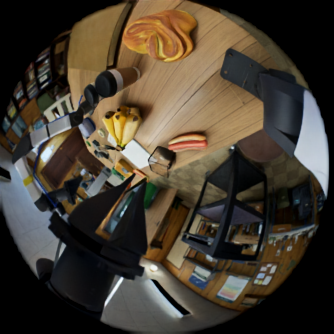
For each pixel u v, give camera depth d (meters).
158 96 0.230
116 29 0.060
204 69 0.130
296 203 0.414
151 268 1.719
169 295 0.769
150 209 2.851
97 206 0.063
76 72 0.211
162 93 0.219
